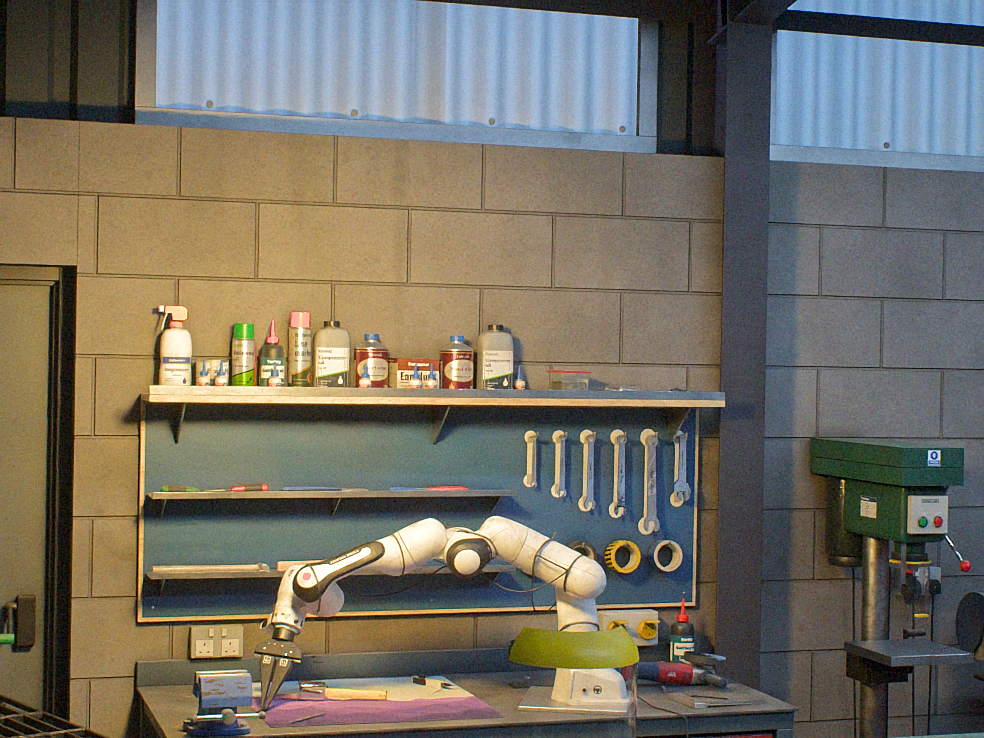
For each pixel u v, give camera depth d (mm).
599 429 5247
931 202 5611
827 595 5512
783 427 5458
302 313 4909
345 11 5262
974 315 5664
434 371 4993
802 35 5724
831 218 5501
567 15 5487
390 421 5049
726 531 5292
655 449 5268
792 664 5477
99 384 4817
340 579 5009
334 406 4998
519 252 5186
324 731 4307
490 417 5142
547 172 5210
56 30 5016
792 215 5460
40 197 4764
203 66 5127
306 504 4976
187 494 4754
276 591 4953
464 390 4928
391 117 5306
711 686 4990
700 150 5513
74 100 5013
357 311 5038
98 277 4813
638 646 5289
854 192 5525
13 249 4744
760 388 5322
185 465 4870
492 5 5299
